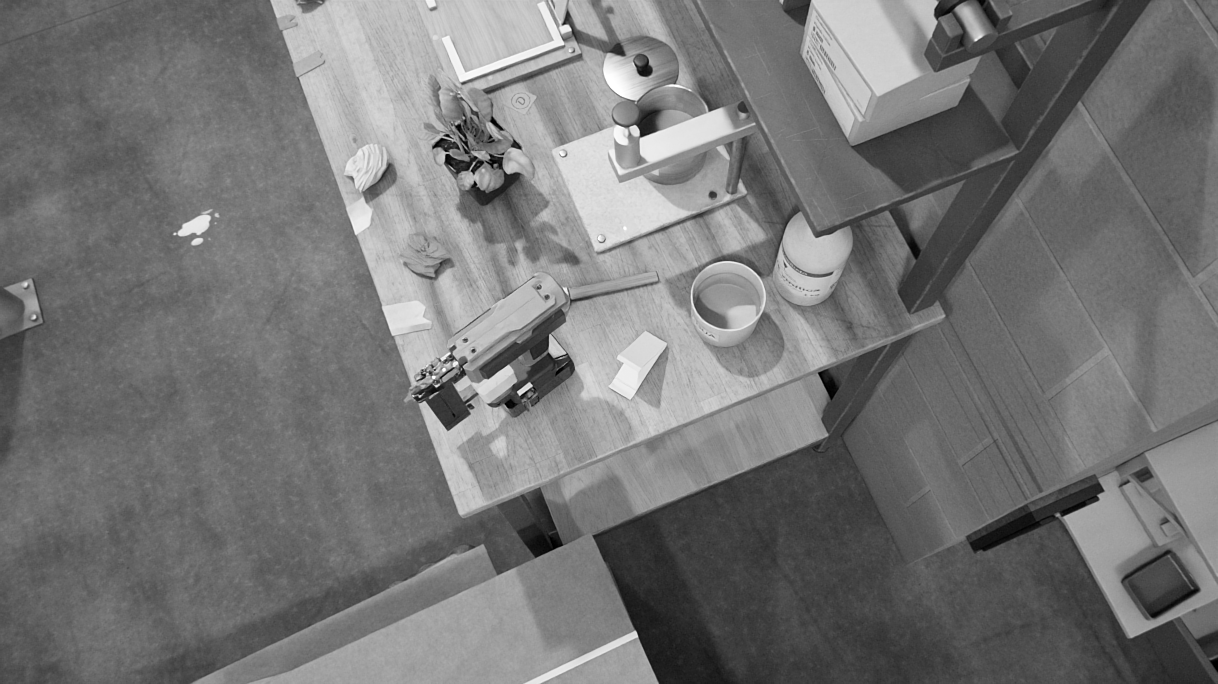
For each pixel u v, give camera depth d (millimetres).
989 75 1106
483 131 1469
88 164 2639
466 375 1306
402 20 1701
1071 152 1117
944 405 1731
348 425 2418
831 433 2201
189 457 2400
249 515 2356
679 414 1489
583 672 1689
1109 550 1954
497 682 1686
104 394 2449
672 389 1501
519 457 1473
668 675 2238
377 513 2354
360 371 2459
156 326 2501
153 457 2401
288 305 2513
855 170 1073
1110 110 1028
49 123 2677
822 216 1057
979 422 1622
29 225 2588
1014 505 1616
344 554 2326
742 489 2360
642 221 1573
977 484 1727
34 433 2422
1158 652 2182
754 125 1382
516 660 1697
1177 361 1080
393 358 2468
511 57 1655
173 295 2525
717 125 1379
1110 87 1014
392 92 1659
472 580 1976
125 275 2543
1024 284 1322
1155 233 1035
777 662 2243
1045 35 1081
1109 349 1193
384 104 1653
